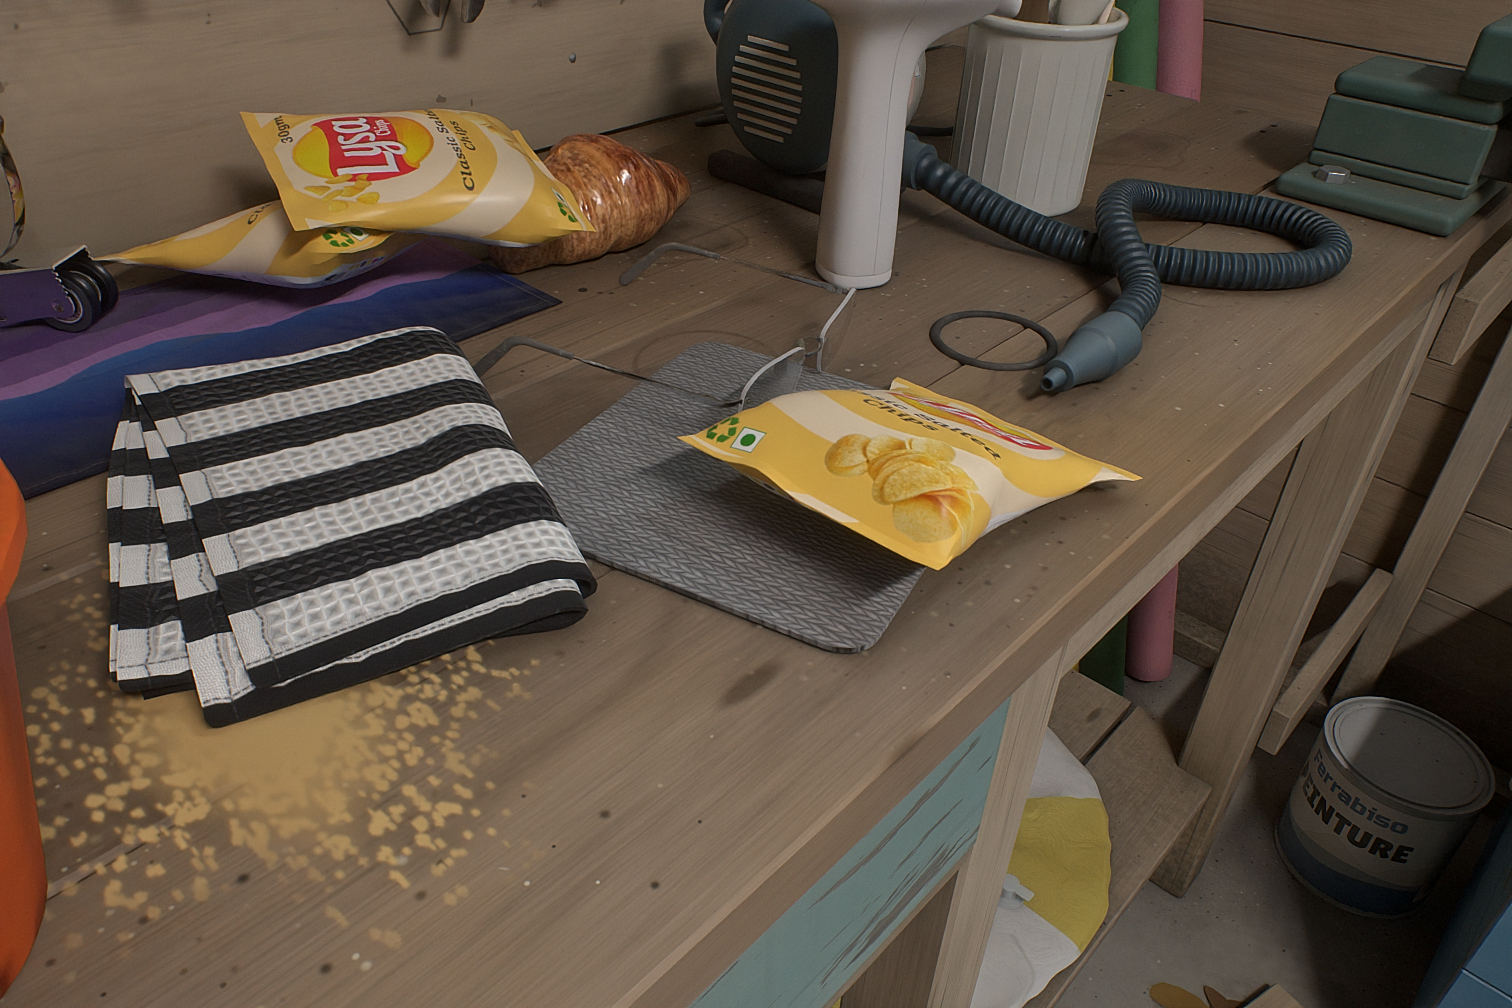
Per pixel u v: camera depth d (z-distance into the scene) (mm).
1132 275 608
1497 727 1423
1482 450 1259
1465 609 1390
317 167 546
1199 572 1629
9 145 564
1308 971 1240
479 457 427
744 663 376
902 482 381
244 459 430
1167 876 1305
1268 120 949
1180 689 1600
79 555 410
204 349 539
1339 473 974
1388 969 1246
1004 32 675
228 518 397
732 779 334
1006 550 434
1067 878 1079
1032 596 411
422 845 311
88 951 281
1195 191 728
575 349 558
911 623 396
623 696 361
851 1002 647
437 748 340
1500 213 803
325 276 540
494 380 529
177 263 557
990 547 435
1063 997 1202
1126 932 1270
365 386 480
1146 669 1578
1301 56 1267
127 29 581
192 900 294
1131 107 967
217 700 339
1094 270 667
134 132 604
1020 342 584
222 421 452
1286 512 1022
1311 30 1250
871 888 418
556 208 577
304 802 320
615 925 293
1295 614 1057
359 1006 272
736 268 649
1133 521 453
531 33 763
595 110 831
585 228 586
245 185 660
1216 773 1196
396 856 308
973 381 547
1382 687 1507
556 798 326
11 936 269
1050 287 644
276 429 449
